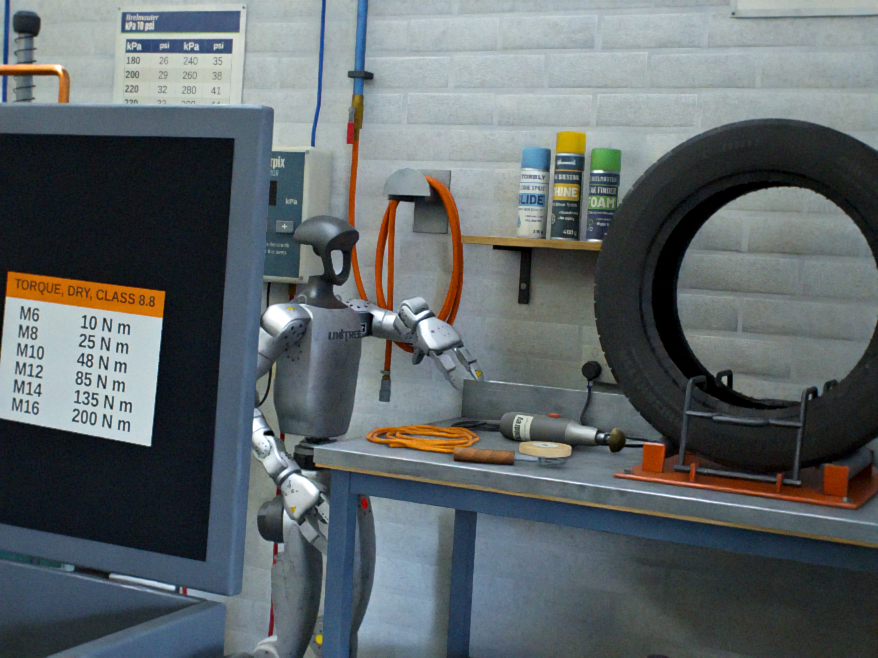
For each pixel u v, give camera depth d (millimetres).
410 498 2502
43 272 1364
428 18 3179
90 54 3631
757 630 2880
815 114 2792
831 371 2794
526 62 3072
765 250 2845
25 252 1374
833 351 2791
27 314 1372
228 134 1266
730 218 2876
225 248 1266
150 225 1304
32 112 1372
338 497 2565
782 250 2830
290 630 2875
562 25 3030
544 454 2583
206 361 1275
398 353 3243
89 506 1337
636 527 2309
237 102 3418
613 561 3019
